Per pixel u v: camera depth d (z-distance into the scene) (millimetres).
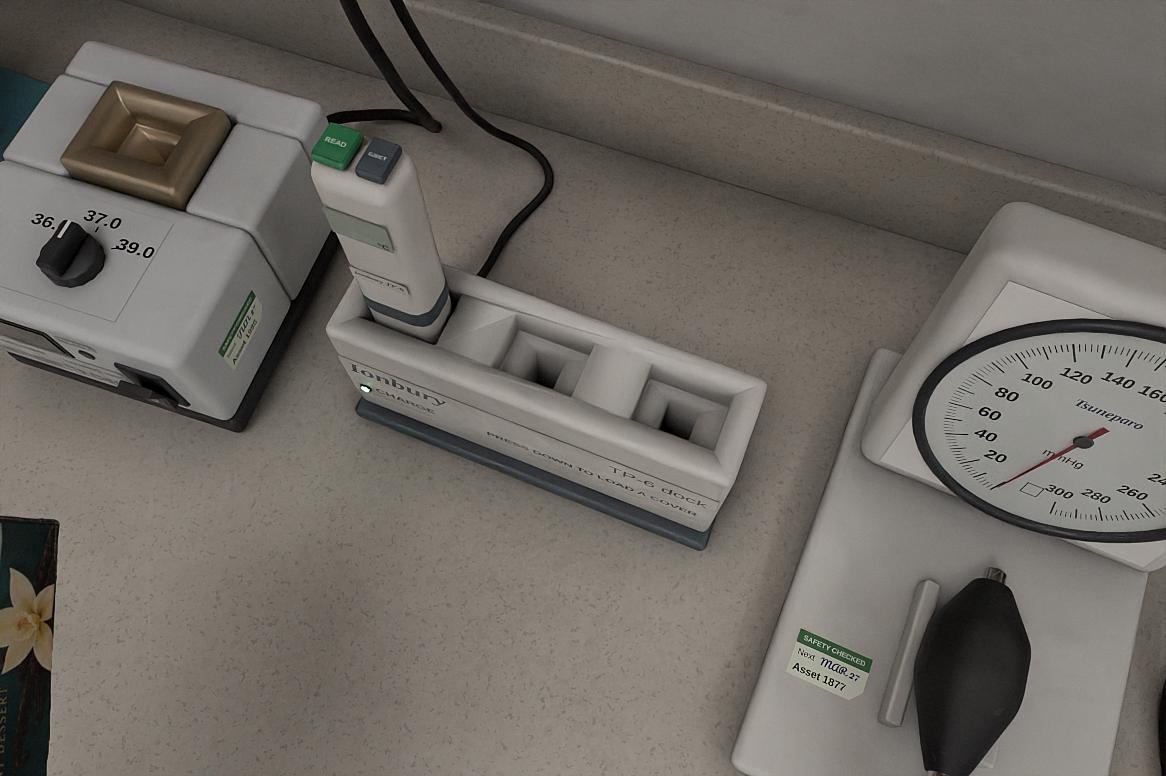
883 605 432
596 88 513
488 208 541
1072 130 453
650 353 396
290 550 458
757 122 491
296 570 454
